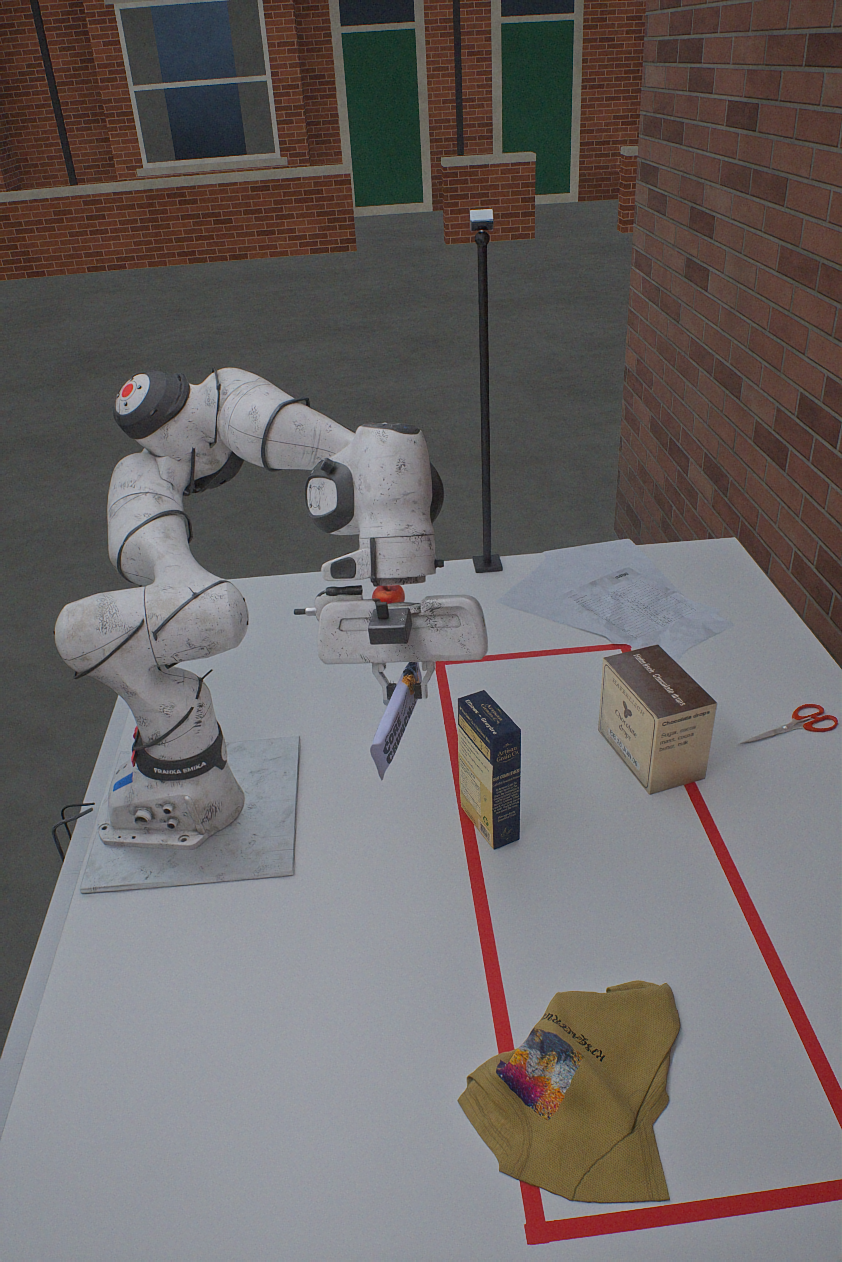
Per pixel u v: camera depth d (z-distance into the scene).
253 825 1.374
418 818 1.383
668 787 1.402
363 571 1.038
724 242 2.544
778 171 2.176
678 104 2.782
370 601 1.063
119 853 1.339
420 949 1.181
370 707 1.622
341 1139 0.976
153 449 1.328
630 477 3.714
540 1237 0.881
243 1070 1.050
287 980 1.152
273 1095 1.023
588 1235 0.880
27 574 4.010
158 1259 0.881
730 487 2.674
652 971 1.133
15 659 3.433
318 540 4.126
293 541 4.131
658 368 3.231
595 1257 0.863
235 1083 1.037
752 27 2.226
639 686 1.382
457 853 1.319
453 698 1.631
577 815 1.370
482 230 1.645
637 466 3.602
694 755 1.382
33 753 2.954
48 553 4.172
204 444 1.346
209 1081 1.041
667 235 3.003
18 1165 0.966
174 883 1.290
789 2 2.027
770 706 1.561
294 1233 0.897
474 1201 0.914
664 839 1.319
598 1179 0.923
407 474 1.016
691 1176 0.922
